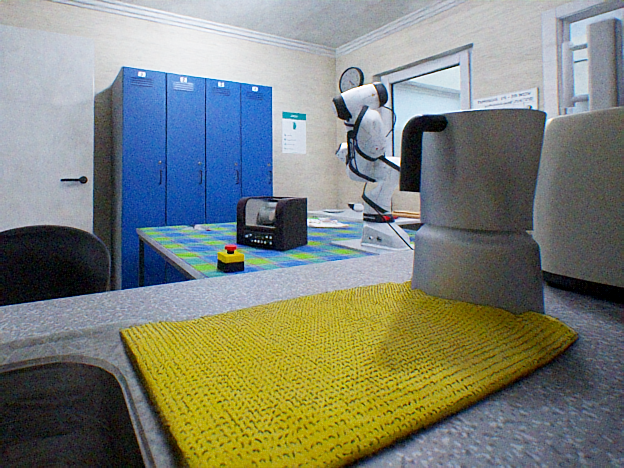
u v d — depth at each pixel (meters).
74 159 2.305
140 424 0.164
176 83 2.453
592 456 0.147
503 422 0.167
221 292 0.361
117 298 0.343
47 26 2.556
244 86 2.696
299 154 3.541
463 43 2.599
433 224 0.316
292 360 0.213
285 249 1.415
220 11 2.879
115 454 0.196
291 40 3.441
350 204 3.283
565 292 0.359
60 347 0.238
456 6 2.648
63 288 1.036
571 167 0.358
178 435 0.147
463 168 0.293
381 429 0.156
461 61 2.670
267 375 0.196
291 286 0.381
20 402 0.216
